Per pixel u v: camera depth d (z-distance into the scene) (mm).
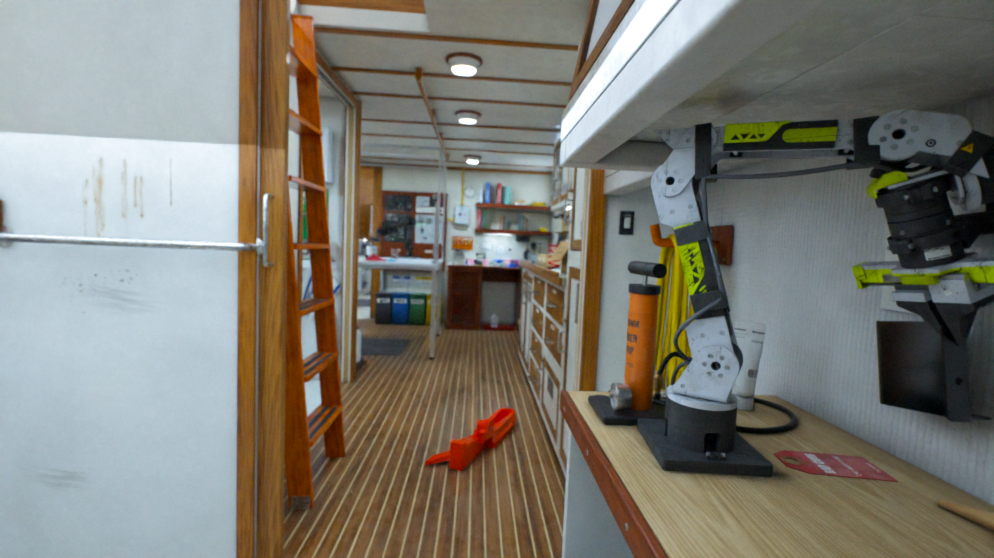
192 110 1284
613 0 705
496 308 6021
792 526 483
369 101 3237
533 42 2191
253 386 1333
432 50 2331
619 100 538
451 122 3707
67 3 1246
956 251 502
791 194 919
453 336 5046
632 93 492
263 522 1389
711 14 326
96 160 1276
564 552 912
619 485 550
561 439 2038
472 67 2396
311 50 2022
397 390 3144
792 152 609
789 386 903
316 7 2089
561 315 2150
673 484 560
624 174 1169
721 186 1186
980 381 564
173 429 1338
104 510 1341
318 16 2092
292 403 1702
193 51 1274
